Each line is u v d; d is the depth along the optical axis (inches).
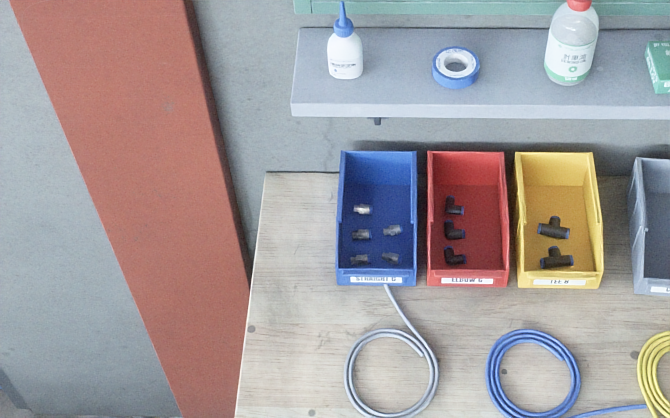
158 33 43.85
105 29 43.76
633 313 47.28
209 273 59.78
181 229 56.11
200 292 61.60
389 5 42.39
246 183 54.44
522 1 42.04
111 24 43.51
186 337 66.36
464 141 50.94
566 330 46.79
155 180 52.50
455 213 50.74
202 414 76.23
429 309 47.69
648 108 41.23
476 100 41.62
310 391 45.12
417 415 44.25
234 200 55.06
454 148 51.42
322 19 44.47
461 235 49.71
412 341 46.62
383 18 44.30
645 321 46.99
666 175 50.38
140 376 74.03
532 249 49.56
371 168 51.30
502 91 41.91
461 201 51.57
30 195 56.03
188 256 58.34
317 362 46.04
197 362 69.24
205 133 49.26
